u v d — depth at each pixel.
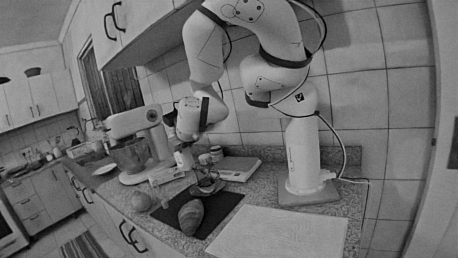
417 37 0.366
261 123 0.787
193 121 0.551
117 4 0.586
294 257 0.326
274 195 0.561
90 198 1.214
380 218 0.601
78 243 1.563
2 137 1.579
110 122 0.789
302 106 0.441
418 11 0.334
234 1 0.245
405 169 0.504
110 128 0.796
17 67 1.696
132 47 0.696
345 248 0.308
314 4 0.510
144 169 0.918
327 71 0.572
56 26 1.760
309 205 0.473
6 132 1.580
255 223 0.457
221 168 0.766
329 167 0.633
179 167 0.746
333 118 0.614
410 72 0.415
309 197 0.487
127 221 0.692
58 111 2.081
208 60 0.400
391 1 0.371
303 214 0.442
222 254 0.377
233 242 0.407
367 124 0.549
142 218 0.565
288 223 0.427
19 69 1.724
